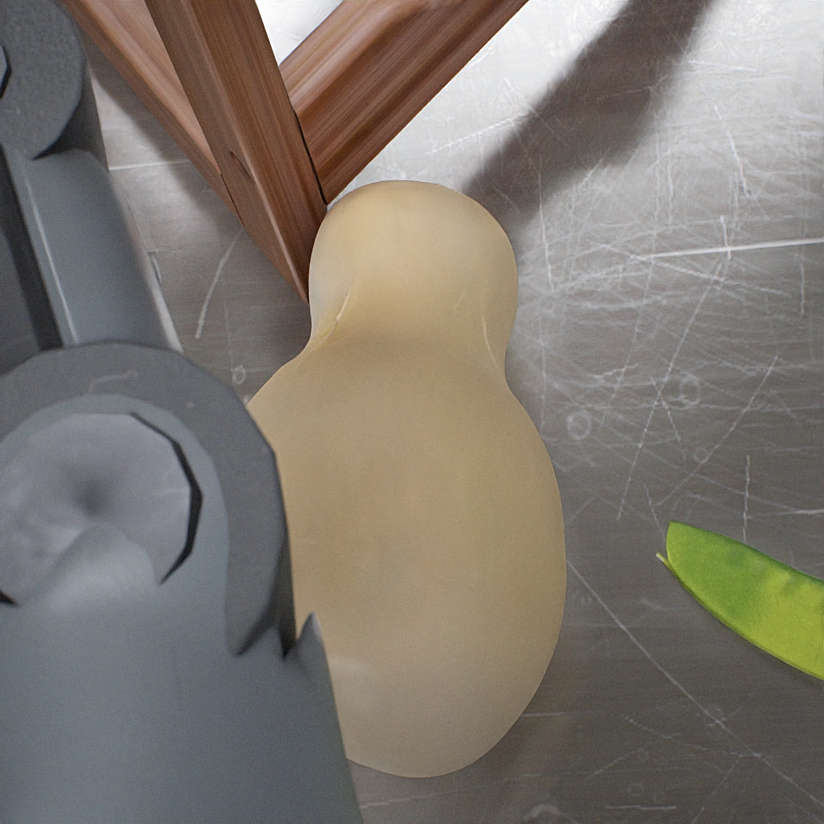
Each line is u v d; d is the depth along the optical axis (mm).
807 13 355
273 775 72
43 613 74
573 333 336
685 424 325
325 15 375
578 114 355
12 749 69
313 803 73
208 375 84
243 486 80
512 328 315
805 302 330
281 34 375
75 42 99
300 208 319
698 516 318
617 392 330
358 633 246
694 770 300
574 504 323
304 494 250
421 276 291
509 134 356
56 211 92
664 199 344
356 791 309
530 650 264
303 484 251
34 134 95
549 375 334
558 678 311
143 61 348
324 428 254
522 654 262
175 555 77
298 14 377
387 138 327
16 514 77
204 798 68
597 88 356
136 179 367
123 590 75
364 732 257
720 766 300
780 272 333
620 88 355
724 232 339
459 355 277
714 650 308
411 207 297
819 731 299
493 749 308
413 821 305
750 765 299
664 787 300
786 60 351
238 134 285
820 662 301
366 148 323
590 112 354
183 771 69
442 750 260
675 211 342
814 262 333
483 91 361
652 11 361
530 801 303
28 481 78
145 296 92
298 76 298
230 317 351
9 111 96
